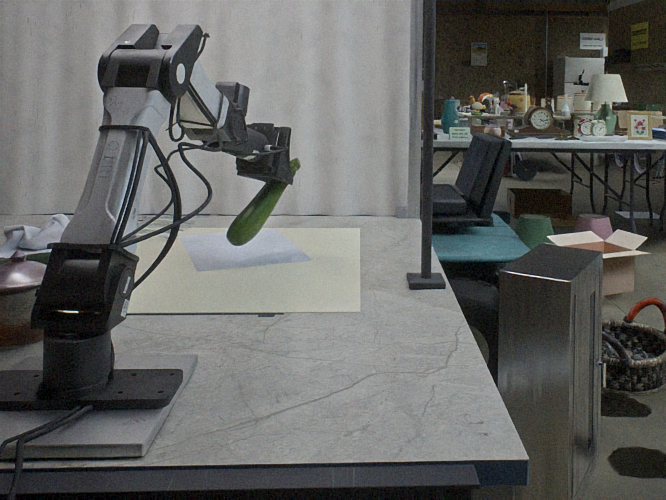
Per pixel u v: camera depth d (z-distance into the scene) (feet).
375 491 1.816
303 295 3.405
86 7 5.440
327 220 5.325
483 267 7.681
